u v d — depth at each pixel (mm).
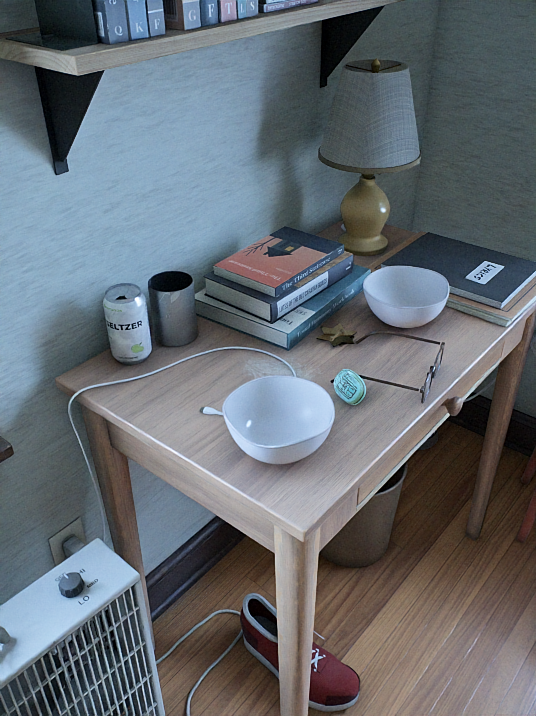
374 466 927
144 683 1230
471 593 1631
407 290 1248
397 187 1798
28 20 879
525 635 1540
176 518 1549
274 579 1669
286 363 1110
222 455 937
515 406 2000
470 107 1692
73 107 906
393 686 1446
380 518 1592
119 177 1080
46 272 1037
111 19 776
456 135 1747
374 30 1468
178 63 1090
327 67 1369
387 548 1743
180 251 1247
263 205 1387
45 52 765
